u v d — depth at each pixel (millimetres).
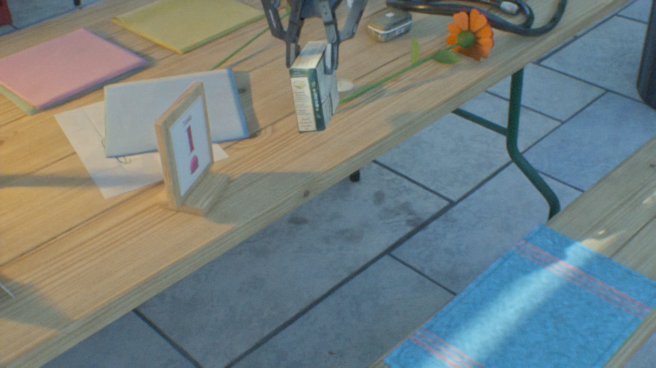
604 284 1204
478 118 1726
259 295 1860
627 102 2524
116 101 1128
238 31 1323
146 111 1105
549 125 2428
